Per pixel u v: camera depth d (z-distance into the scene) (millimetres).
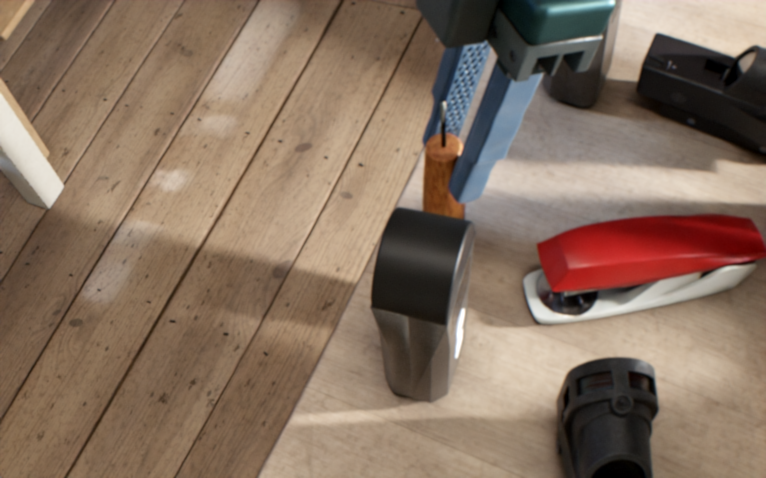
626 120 460
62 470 1396
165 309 1439
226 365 1345
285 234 1387
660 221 384
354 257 1318
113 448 1373
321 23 1524
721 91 398
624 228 387
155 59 1661
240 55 1574
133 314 1452
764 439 367
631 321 420
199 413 1333
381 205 1331
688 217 383
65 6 1841
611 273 389
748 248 372
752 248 372
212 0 1662
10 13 1413
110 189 1577
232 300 1383
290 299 1339
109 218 1553
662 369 404
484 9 295
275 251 1383
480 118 354
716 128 423
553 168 471
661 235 380
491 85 336
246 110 1517
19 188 1588
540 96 491
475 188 396
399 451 452
